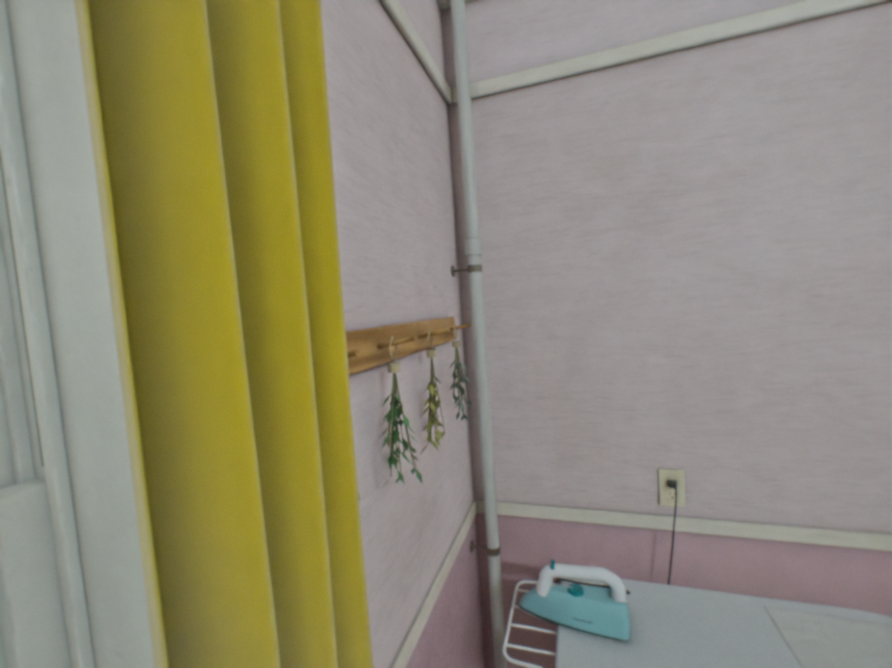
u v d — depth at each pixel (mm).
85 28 256
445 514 1102
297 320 368
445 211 1236
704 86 1092
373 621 709
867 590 1074
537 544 1340
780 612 1019
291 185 362
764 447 1119
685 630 986
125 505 349
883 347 1022
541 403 1297
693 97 1102
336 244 436
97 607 373
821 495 1088
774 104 1049
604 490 1260
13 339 374
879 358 1026
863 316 1029
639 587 1142
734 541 1161
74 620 367
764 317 1094
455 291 1298
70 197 338
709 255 1121
